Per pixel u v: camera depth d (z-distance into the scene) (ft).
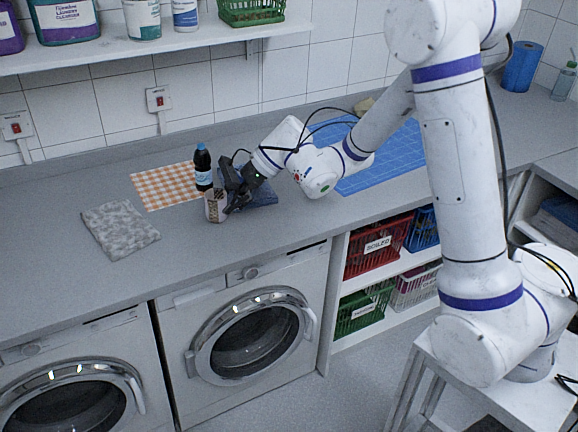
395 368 6.896
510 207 6.341
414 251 6.454
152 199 5.004
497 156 5.884
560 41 7.167
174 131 5.758
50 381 4.240
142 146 5.588
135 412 5.112
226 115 5.974
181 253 4.392
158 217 4.783
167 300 4.514
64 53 4.102
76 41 4.271
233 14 4.624
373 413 6.353
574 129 6.490
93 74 4.937
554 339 3.445
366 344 7.140
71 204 4.904
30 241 4.457
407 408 4.456
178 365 5.197
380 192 5.225
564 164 5.785
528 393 3.580
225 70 5.614
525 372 3.585
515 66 7.167
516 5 2.716
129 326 4.516
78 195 5.025
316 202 5.051
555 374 3.714
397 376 6.796
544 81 7.566
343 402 6.463
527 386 3.626
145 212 4.838
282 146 4.284
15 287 4.015
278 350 5.845
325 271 5.490
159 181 5.259
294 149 4.187
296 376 6.619
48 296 3.950
